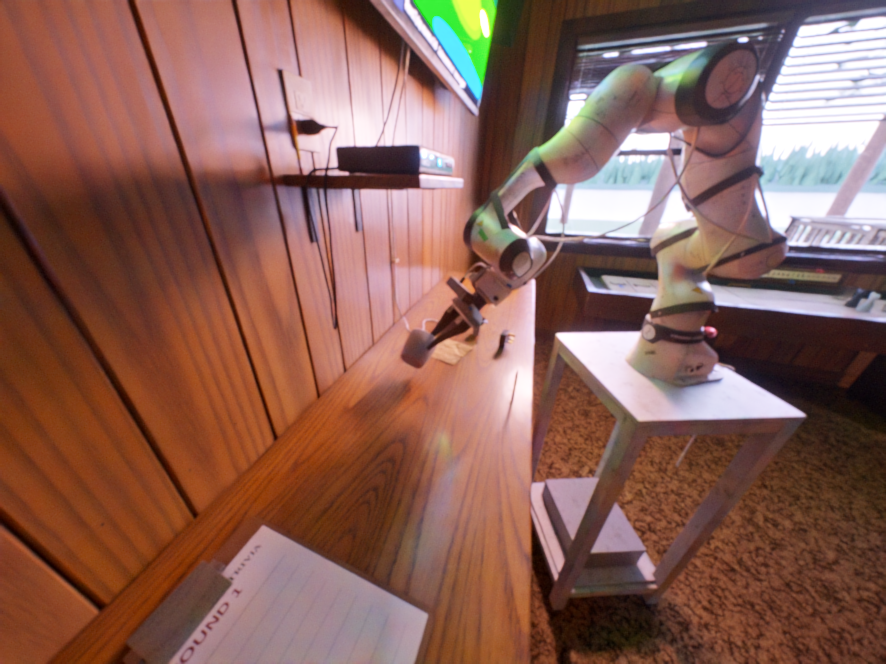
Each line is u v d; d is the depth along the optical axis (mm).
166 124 350
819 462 1623
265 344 539
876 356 2000
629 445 648
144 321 359
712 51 429
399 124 902
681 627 1006
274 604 362
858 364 2168
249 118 446
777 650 963
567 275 2540
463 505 480
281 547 418
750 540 1257
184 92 363
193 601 358
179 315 394
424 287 1389
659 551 1211
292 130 491
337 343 762
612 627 1001
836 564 1186
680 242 662
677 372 722
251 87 446
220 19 389
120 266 330
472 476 528
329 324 716
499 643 337
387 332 1036
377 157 479
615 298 1822
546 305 2711
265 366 547
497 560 411
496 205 639
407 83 912
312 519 457
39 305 279
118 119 311
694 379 735
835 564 1186
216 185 415
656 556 1195
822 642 984
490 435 615
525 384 775
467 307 707
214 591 369
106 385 334
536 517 1193
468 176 1917
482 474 532
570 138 526
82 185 294
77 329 308
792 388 2220
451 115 1378
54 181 277
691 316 676
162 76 341
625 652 949
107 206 313
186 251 391
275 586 378
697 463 1600
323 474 527
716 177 549
